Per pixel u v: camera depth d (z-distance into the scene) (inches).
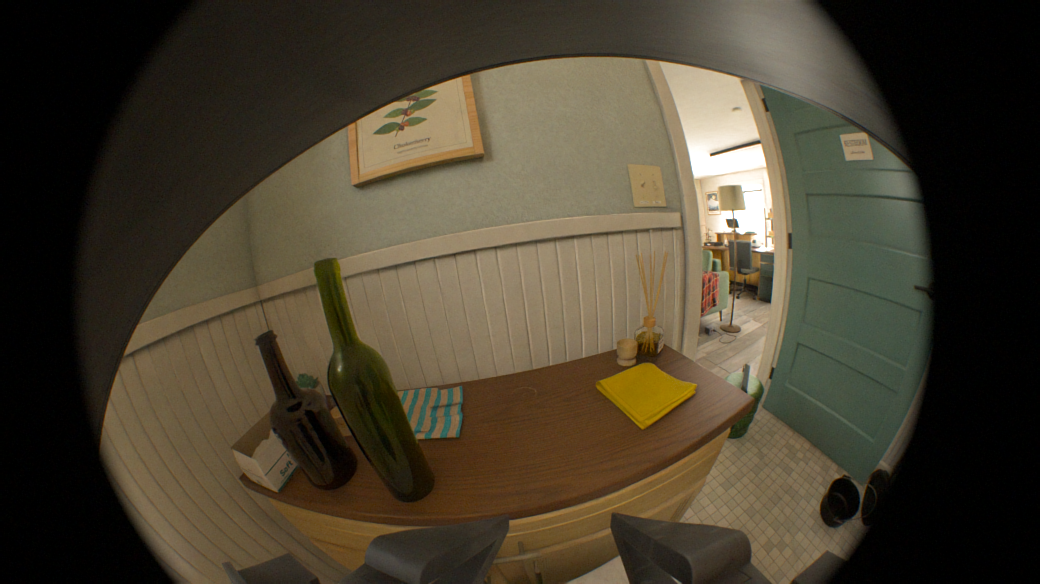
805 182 17.52
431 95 16.27
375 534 9.39
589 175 19.97
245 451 8.96
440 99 16.47
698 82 42.55
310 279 18.75
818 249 18.32
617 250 21.78
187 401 6.76
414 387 22.56
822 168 12.28
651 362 19.24
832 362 15.17
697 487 12.11
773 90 14.67
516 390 19.68
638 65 17.31
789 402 25.34
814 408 17.67
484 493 10.20
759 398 28.00
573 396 17.45
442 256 20.31
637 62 17.19
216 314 11.87
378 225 19.06
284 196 16.99
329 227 18.46
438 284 20.79
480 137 17.46
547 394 18.38
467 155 17.74
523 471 11.42
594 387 17.96
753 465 22.82
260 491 7.84
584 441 12.76
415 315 21.10
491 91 17.37
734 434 31.38
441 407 18.40
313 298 19.59
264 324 18.90
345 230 18.74
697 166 144.94
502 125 18.28
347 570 14.10
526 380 20.96
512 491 10.16
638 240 21.81
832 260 15.16
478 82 17.02
